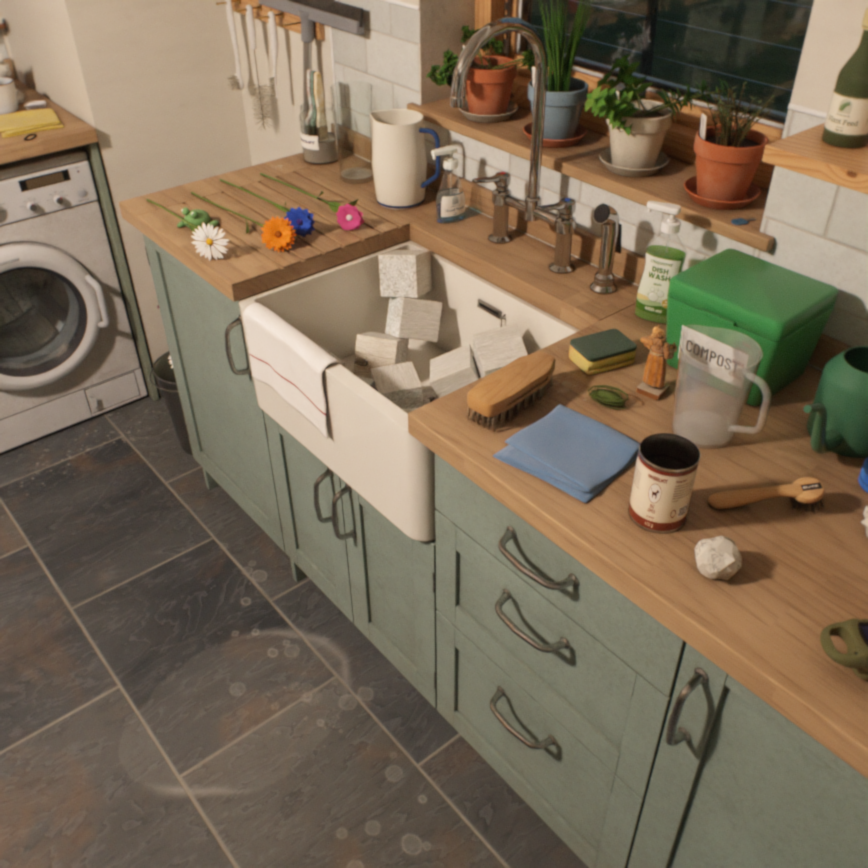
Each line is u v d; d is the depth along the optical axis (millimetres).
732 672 997
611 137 1627
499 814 1772
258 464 2112
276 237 1793
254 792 1814
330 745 1900
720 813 1197
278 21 2283
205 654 2098
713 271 1372
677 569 1083
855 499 1183
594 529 1140
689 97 1574
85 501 2540
